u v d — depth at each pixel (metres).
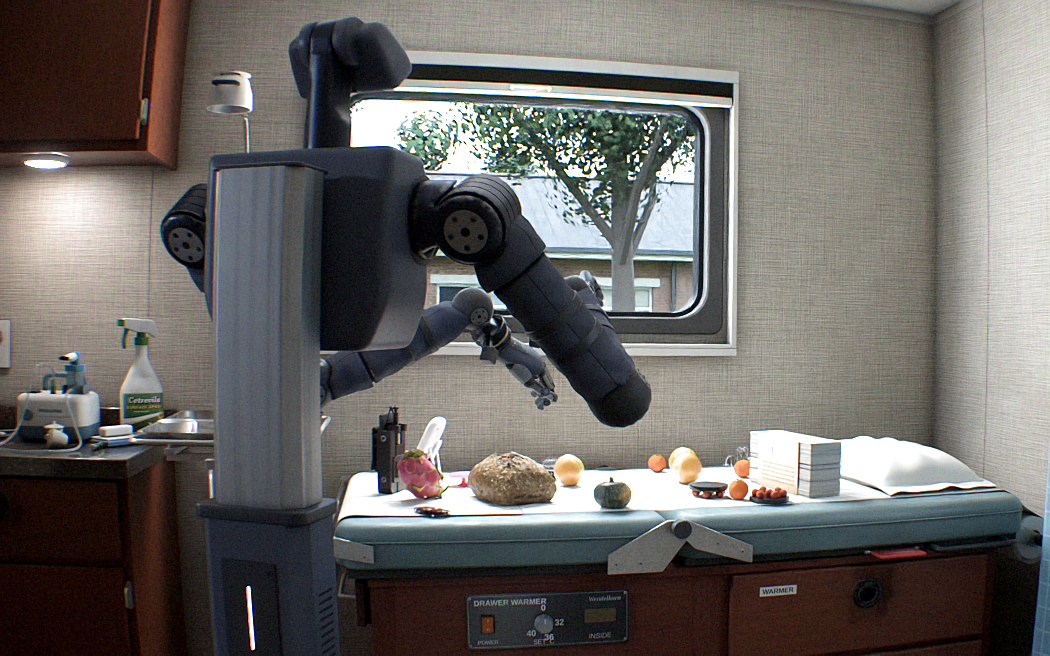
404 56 1.398
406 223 1.305
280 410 1.159
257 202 1.159
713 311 2.538
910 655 1.966
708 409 2.549
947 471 2.119
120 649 1.738
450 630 1.732
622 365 1.431
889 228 2.681
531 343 1.753
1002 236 2.407
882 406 2.685
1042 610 1.931
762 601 1.873
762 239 2.580
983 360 2.489
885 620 1.948
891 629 1.952
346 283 1.256
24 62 1.779
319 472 1.223
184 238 1.360
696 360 2.538
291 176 1.160
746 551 1.827
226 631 1.159
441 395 2.364
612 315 2.506
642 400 1.443
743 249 2.566
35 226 2.075
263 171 1.158
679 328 2.514
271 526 1.148
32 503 1.687
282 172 1.154
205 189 1.392
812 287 2.621
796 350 2.612
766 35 2.573
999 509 1.994
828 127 2.626
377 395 2.321
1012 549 2.112
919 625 1.970
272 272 1.158
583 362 1.399
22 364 2.072
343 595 1.778
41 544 1.692
